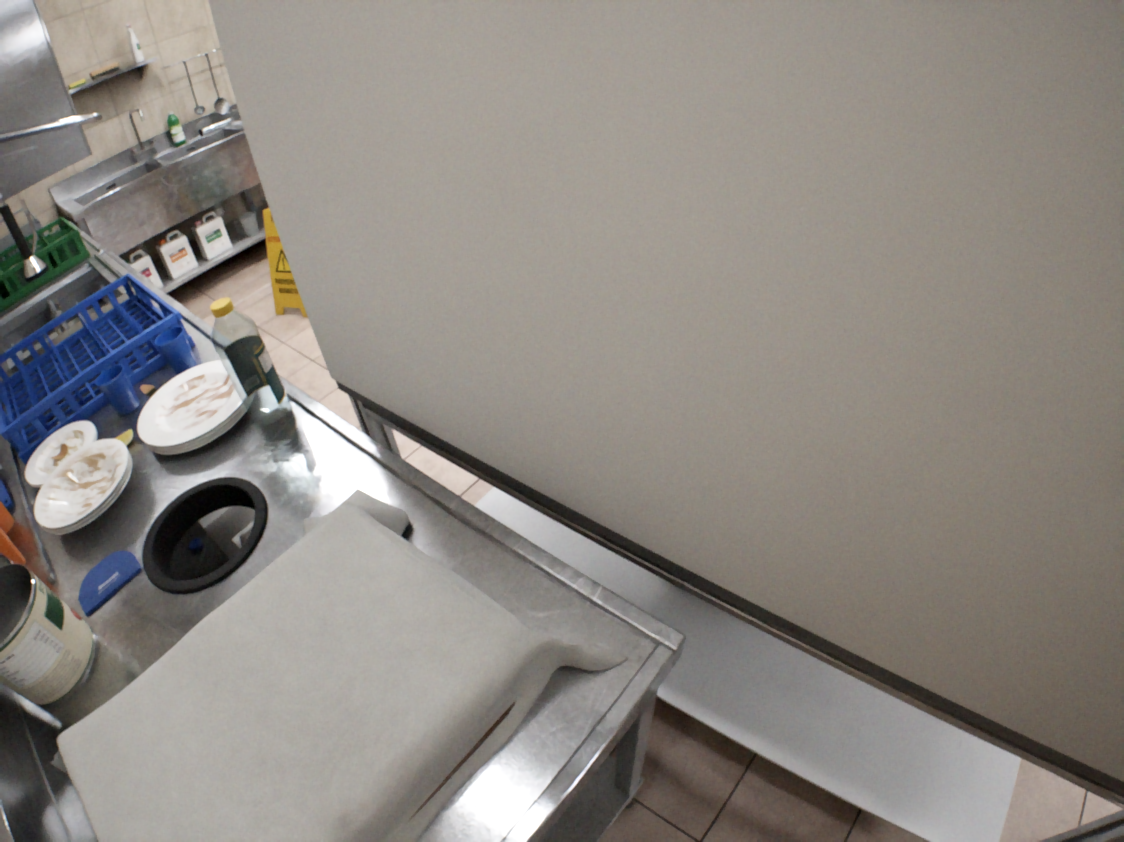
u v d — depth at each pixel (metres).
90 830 0.499
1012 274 0.304
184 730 0.517
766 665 1.265
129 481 0.936
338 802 0.469
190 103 3.237
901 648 0.574
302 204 0.774
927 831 0.938
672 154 0.409
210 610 0.735
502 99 0.465
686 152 0.401
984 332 0.339
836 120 0.320
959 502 0.428
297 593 0.643
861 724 1.132
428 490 0.862
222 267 3.680
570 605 0.723
